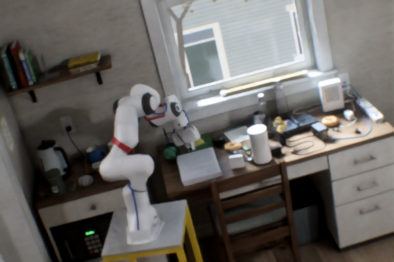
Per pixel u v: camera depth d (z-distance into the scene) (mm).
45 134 3840
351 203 3619
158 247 2939
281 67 3987
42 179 3727
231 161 3481
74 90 3758
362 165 3528
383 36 3904
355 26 3851
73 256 3708
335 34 3854
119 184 3524
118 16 3623
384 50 3942
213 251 4131
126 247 2992
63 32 3612
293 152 3505
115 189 3540
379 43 3918
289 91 3943
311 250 3909
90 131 3874
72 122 3829
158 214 3192
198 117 3924
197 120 3947
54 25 3588
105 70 3738
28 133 3821
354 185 3573
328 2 3767
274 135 3741
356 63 3950
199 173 3474
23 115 3772
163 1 3713
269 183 3484
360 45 3906
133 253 2967
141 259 3747
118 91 3801
